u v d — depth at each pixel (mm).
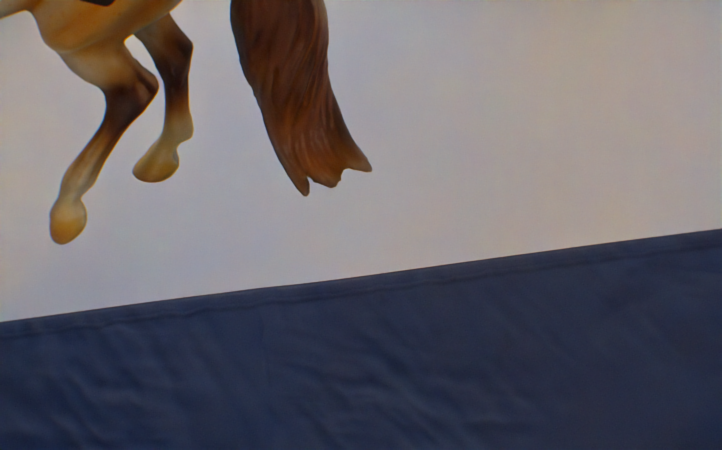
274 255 768
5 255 777
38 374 740
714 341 728
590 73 813
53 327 753
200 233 777
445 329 740
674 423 708
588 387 720
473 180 783
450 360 732
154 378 736
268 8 432
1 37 849
